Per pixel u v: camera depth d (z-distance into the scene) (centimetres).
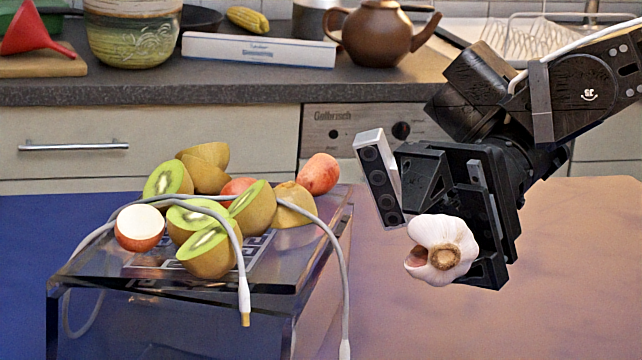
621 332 121.9
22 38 214.7
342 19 253.1
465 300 127.6
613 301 129.5
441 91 96.5
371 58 232.4
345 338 108.8
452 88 96.2
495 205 90.3
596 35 86.2
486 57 96.0
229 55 232.5
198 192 116.2
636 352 117.6
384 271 134.1
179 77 218.6
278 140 224.9
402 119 230.3
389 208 102.6
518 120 92.6
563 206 159.4
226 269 95.6
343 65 235.8
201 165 115.4
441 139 233.8
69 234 139.8
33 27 215.4
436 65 240.4
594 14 242.7
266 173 226.6
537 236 147.7
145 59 220.5
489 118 95.3
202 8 262.2
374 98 223.8
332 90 221.2
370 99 223.7
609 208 159.6
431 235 85.9
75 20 264.9
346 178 231.3
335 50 230.6
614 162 245.4
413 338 117.9
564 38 273.4
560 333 120.9
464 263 86.7
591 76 89.0
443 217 86.9
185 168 113.8
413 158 90.1
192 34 234.0
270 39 233.5
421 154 89.4
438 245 85.8
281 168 226.9
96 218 145.4
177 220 101.8
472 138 97.2
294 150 226.4
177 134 219.5
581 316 125.2
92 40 221.4
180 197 110.4
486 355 115.2
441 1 287.8
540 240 146.4
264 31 259.7
